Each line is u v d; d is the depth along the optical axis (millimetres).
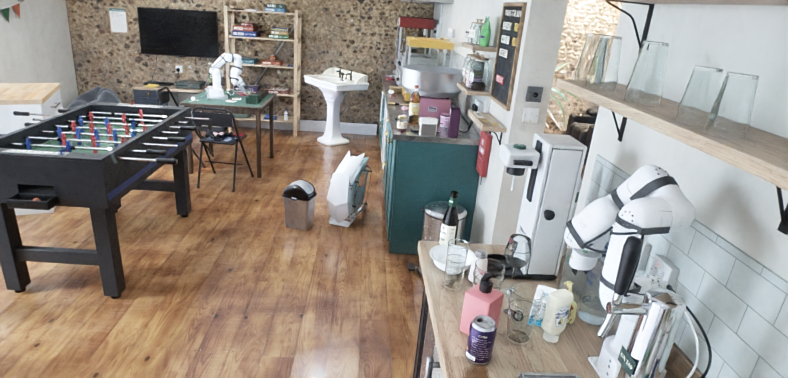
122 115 3493
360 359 2579
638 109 1136
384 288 3250
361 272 3428
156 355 2481
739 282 1054
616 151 1635
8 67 5338
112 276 2824
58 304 2804
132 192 4447
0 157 2498
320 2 6405
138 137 2943
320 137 6521
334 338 2726
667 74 1372
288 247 3687
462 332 1346
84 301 2854
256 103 4857
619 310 945
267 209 4317
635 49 1546
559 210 1546
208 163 5363
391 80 5836
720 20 1165
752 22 1062
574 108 7027
